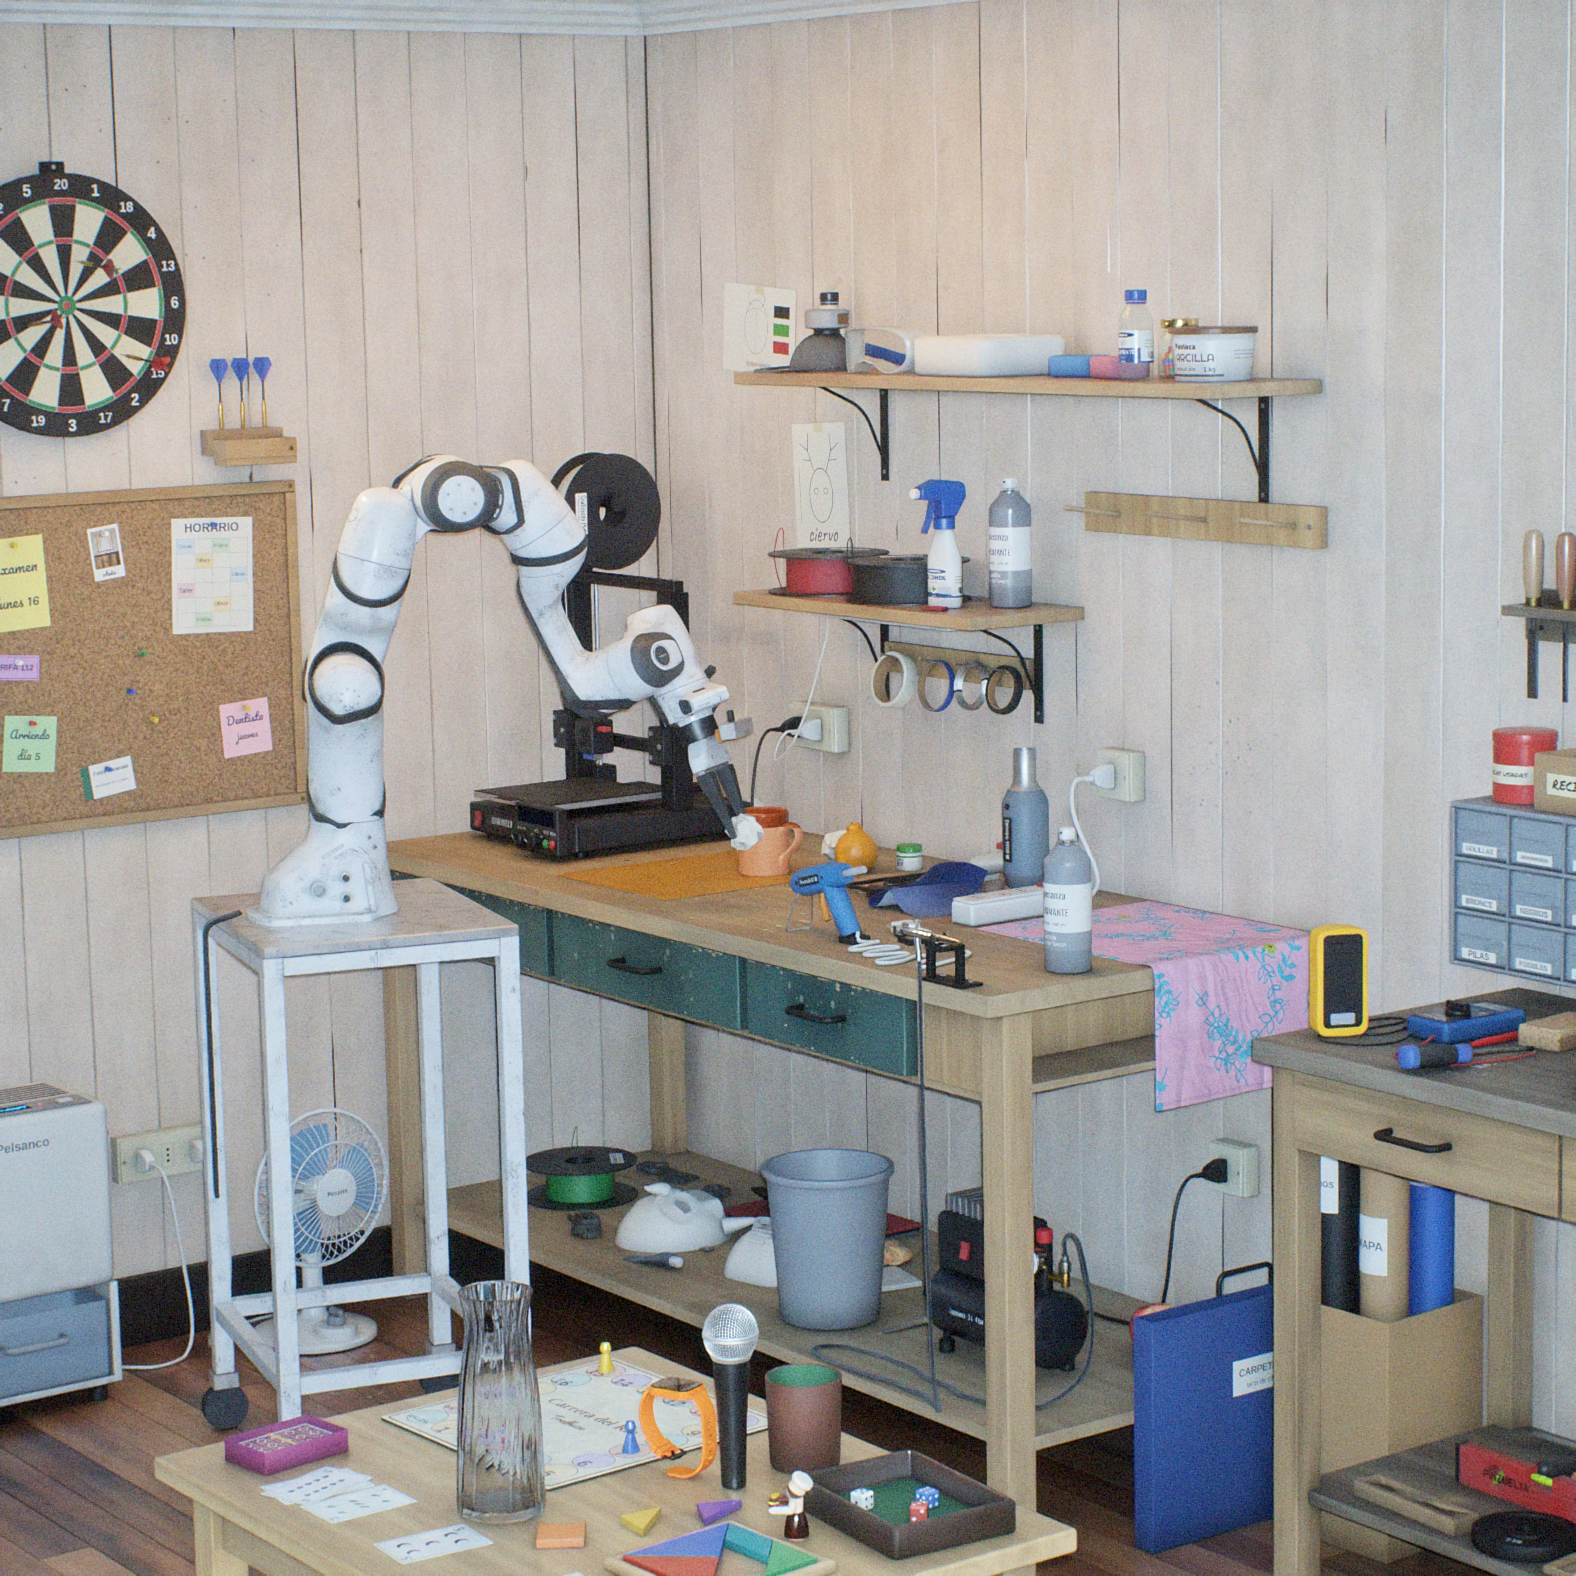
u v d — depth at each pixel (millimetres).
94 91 5832
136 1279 6085
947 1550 3151
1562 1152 4303
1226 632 5376
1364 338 5087
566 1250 5993
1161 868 5547
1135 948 5182
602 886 5778
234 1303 5619
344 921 5307
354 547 5287
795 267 6146
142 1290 6088
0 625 5818
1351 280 5096
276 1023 5145
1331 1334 5010
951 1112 6032
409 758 6308
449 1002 6408
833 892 5282
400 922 5300
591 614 6349
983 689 5802
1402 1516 4650
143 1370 5954
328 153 6092
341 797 5320
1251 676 5342
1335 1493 4740
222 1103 5570
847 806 6181
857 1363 5357
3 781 5850
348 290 6141
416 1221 6315
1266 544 5262
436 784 6345
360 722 5250
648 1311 6229
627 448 6508
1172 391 5092
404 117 6170
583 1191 6276
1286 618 5270
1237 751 5383
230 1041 6158
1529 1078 4431
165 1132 6070
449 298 6258
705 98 6307
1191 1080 5103
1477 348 4918
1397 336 5036
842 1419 5635
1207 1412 5064
